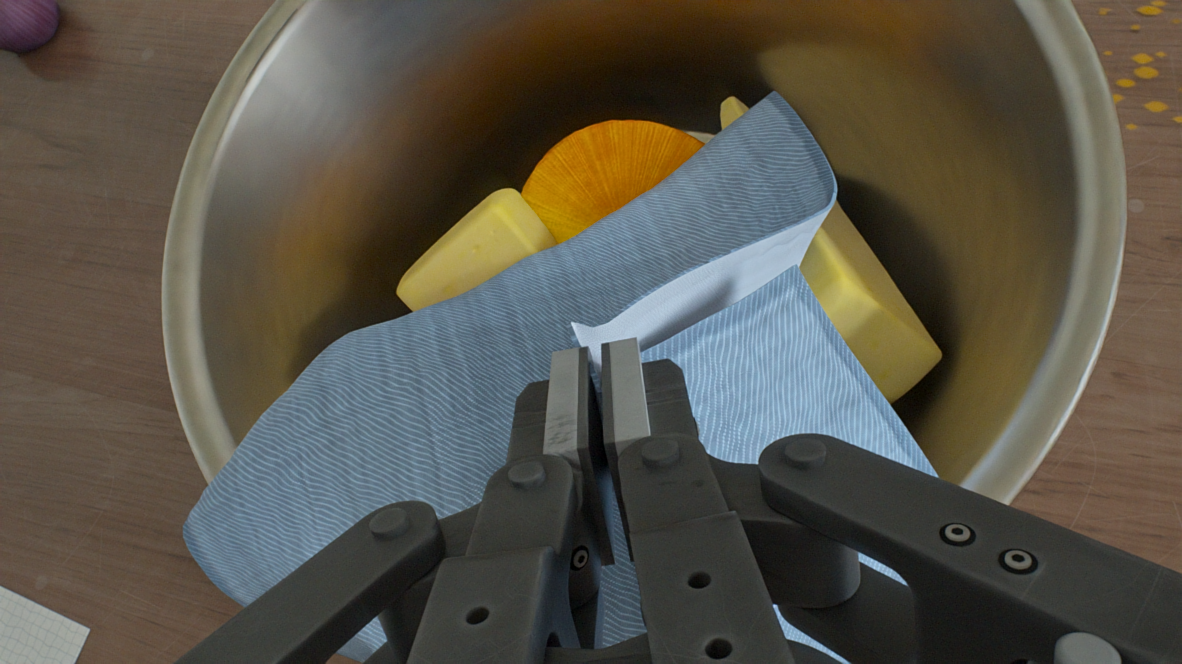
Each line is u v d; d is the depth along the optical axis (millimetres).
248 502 233
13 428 436
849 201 360
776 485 101
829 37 322
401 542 104
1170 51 360
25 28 507
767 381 178
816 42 328
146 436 416
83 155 489
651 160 331
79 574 400
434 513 109
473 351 245
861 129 334
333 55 322
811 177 271
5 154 504
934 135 295
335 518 226
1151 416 316
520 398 144
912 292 316
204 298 279
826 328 191
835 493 97
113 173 478
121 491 409
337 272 336
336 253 337
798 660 78
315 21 312
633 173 332
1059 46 233
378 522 107
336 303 332
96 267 459
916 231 315
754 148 295
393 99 346
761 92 364
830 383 188
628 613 215
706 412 166
